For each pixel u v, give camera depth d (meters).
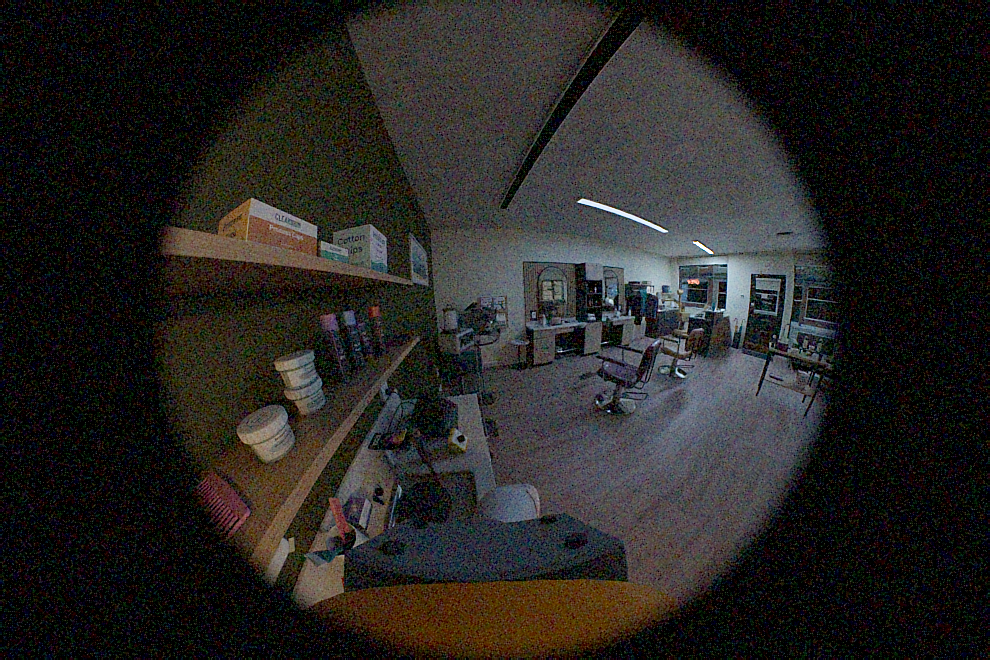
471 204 1.992
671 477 0.693
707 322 2.257
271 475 0.074
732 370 1.526
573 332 3.703
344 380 0.359
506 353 3.480
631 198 1.517
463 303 3.137
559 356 3.504
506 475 1.148
